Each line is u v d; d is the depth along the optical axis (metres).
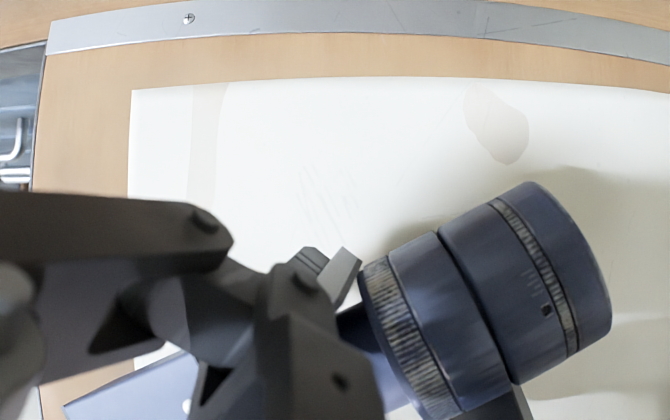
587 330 0.086
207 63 0.138
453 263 0.099
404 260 0.100
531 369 0.089
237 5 0.137
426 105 0.133
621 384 0.126
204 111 0.138
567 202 0.129
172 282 0.068
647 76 0.127
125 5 0.141
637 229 0.126
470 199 0.131
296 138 0.135
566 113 0.129
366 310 0.096
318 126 0.135
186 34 0.138
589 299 0.083
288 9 0.136
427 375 0.088
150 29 0.140
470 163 0.132
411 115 0.133
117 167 0.140
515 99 0.131
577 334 0.086
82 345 0.054
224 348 0.072
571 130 0.129
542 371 0.092
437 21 0.132
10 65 0.161
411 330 0.090
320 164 0.135
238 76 0.138
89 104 0.142
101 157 0.141
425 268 0.095
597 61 0.129
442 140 0.132
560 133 0.129
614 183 0.127
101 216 0.053
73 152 0.142
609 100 0.127
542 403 0.128
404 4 0.133
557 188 0.129
